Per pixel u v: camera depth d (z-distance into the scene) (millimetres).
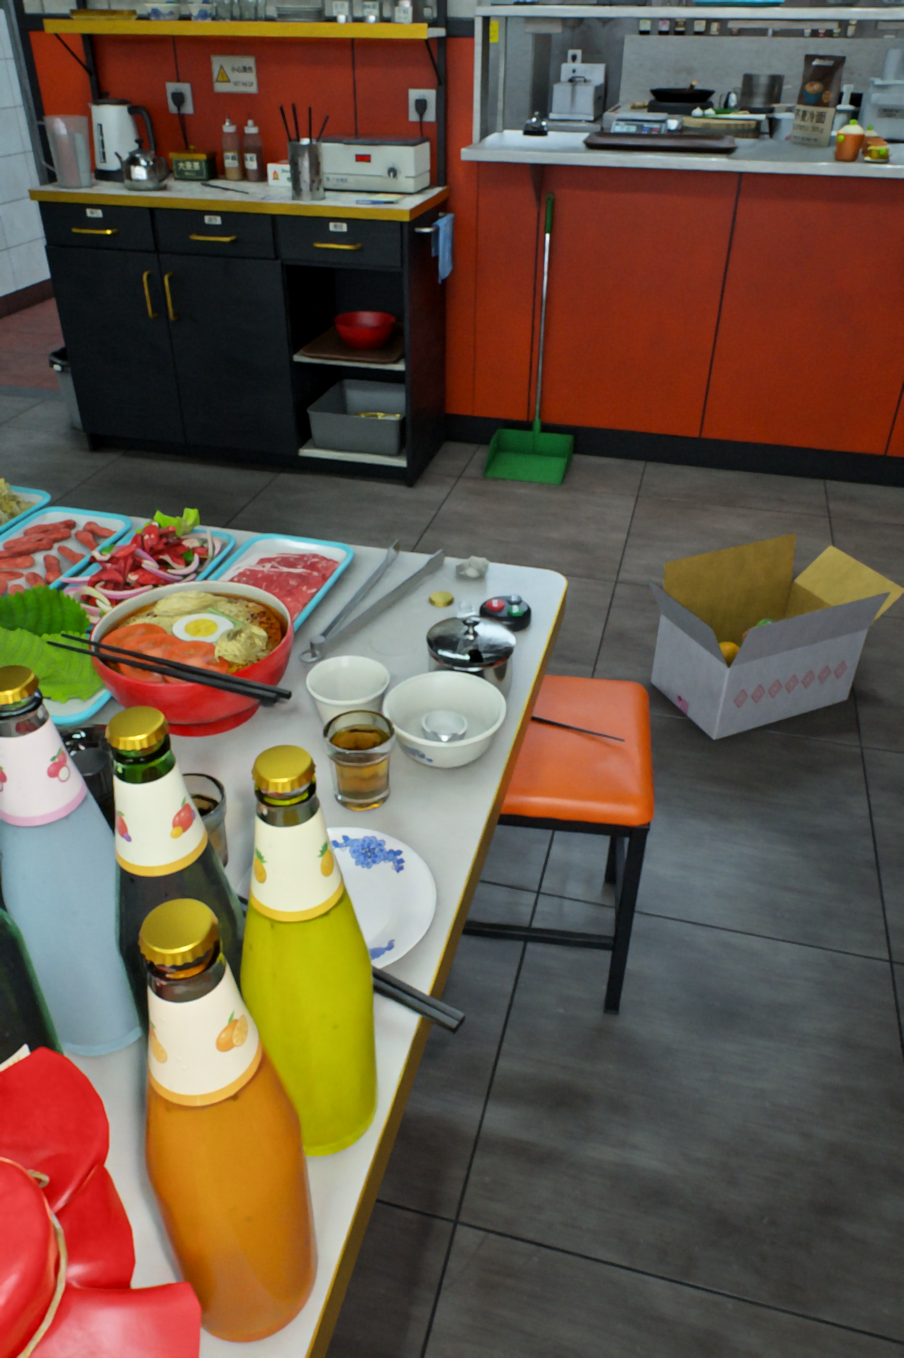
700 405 3311
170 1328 385
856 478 3306
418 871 759
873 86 4403
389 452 3238
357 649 1052
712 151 2798
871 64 6055
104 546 1208
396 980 662
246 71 3101
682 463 3430
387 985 659
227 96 3159
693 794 1995
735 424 3315
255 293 3011
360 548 1248
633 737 1433
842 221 2914
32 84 3291
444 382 3465
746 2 2717
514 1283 1228
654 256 3096
